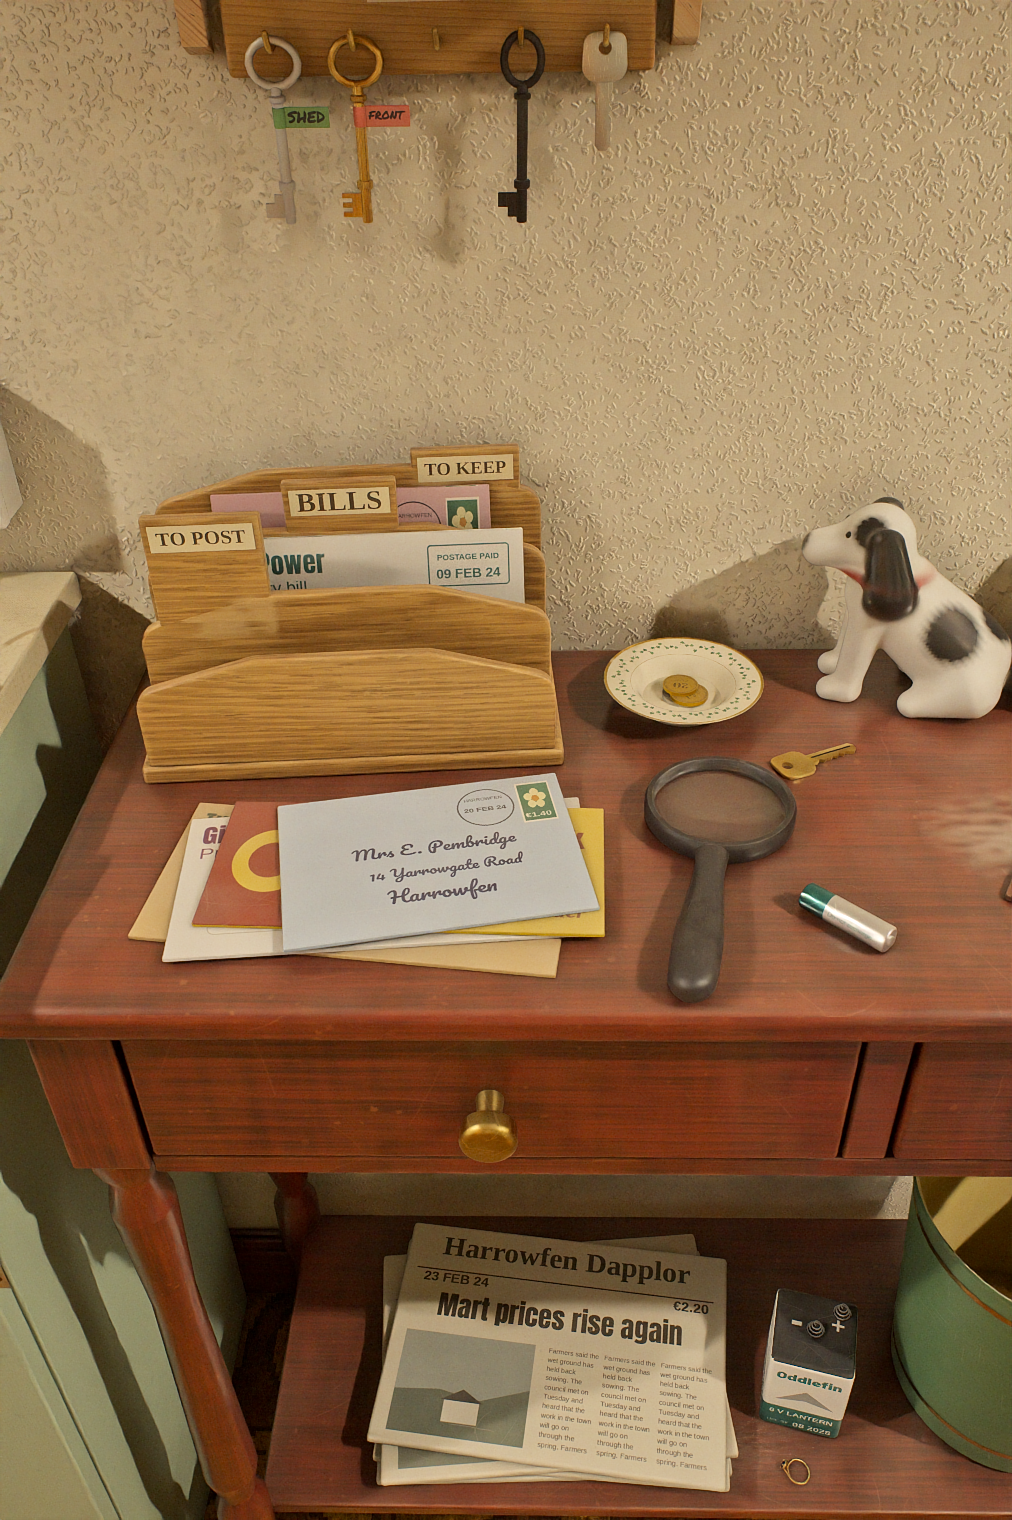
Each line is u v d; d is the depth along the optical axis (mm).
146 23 646
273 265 717
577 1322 1097
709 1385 1050
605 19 630
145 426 776
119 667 884
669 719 755
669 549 819
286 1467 1035
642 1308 1106
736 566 826
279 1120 667
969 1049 622
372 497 727
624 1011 597
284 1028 604
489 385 756
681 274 715
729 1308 1138
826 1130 662
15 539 825
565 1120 662
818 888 641
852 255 707
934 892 658
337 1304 1148
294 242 709
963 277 713
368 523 737
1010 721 780
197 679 704
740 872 673
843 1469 1025
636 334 736
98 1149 684
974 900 652
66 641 834
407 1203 1262
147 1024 604
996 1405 958
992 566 822
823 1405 1015
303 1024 602
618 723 786
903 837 693
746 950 627
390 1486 1022
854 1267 1167
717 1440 1015
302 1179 1165
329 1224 1214
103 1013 604
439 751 742
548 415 767
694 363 746
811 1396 1012
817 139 672
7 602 803
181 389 762
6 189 696
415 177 687
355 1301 1150
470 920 631
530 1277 1132
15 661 746
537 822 692
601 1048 627
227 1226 1250
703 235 702
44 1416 807
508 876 657
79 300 731
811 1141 668
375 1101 656
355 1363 1104
